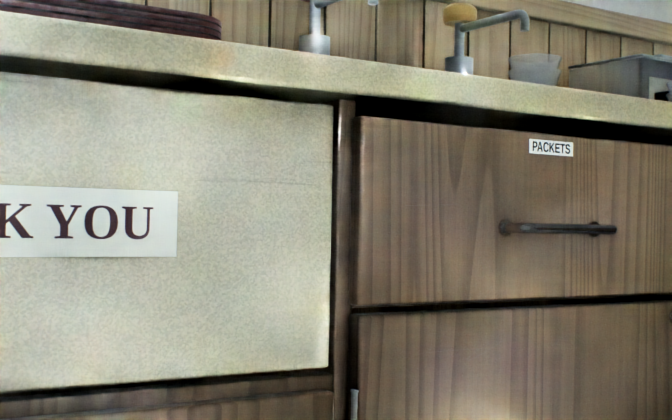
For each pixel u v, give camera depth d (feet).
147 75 2.232
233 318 2.393
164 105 2.294
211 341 2.358
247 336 2.414
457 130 2.733
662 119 3.173
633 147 3.155
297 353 2.496
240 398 2.358
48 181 2.138
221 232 2.376
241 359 2.404
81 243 2.177
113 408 2.218
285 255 2.477
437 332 2.674
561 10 5.226
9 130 2.091
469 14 4.195
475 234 2.768
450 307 4.765
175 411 2.234
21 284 2.103
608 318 3.067
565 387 2.956
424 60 4.754
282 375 2.509
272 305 2.455
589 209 3.035
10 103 2.093
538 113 2.860
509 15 3.957
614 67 4.767
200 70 2.240
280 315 2.468
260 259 2.436
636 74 4.646
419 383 2.637
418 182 2.652
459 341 2.719
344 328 2.578
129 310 2.241
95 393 2.200
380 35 4.604
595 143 3.053
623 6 5.617
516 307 2.865
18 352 2.099
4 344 2.082
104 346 2.207
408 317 2.618
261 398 2.368
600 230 2.897
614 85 4.763
